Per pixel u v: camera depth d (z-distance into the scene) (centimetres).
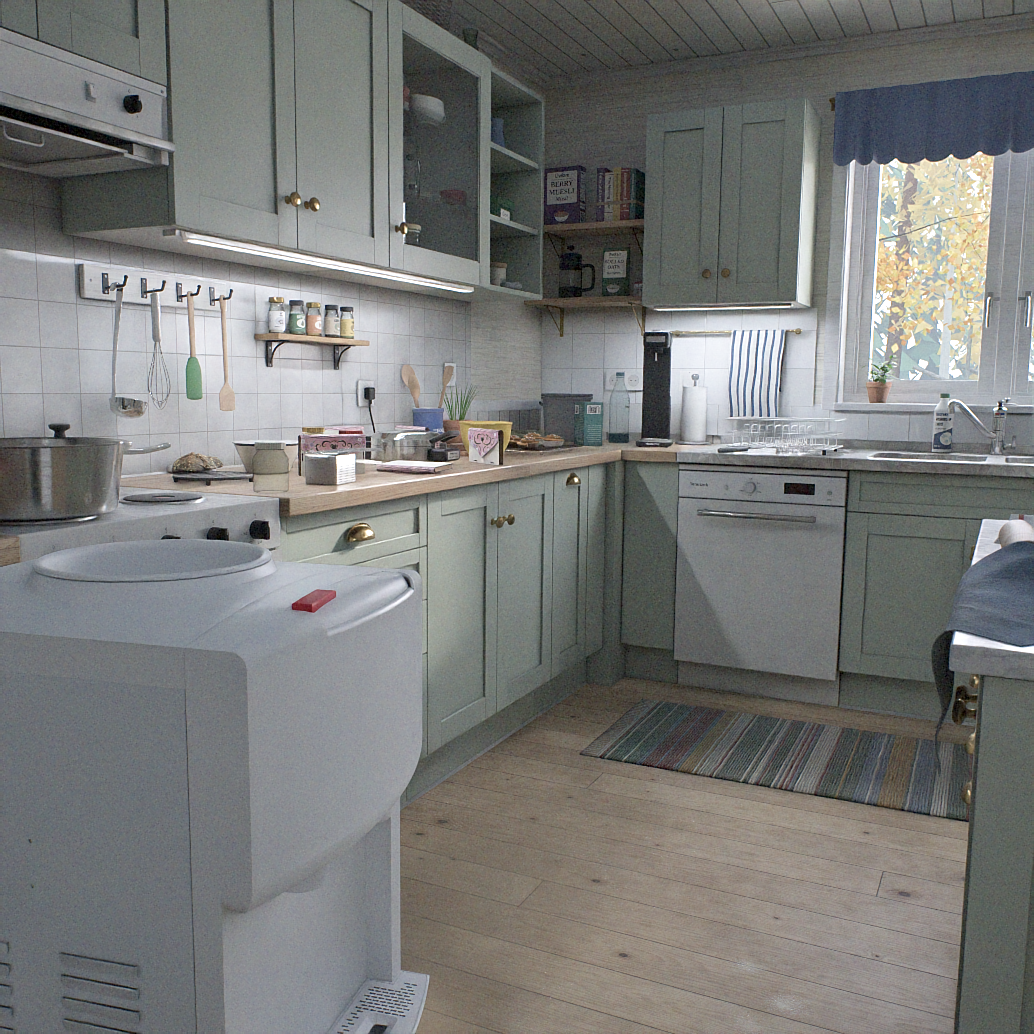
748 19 363.9
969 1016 111.5
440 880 231.9
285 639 67.3
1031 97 354.6
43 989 72.1
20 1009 72.9
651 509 377.9
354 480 237.8
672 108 415.7
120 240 232.1
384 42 270.5
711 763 304.8
